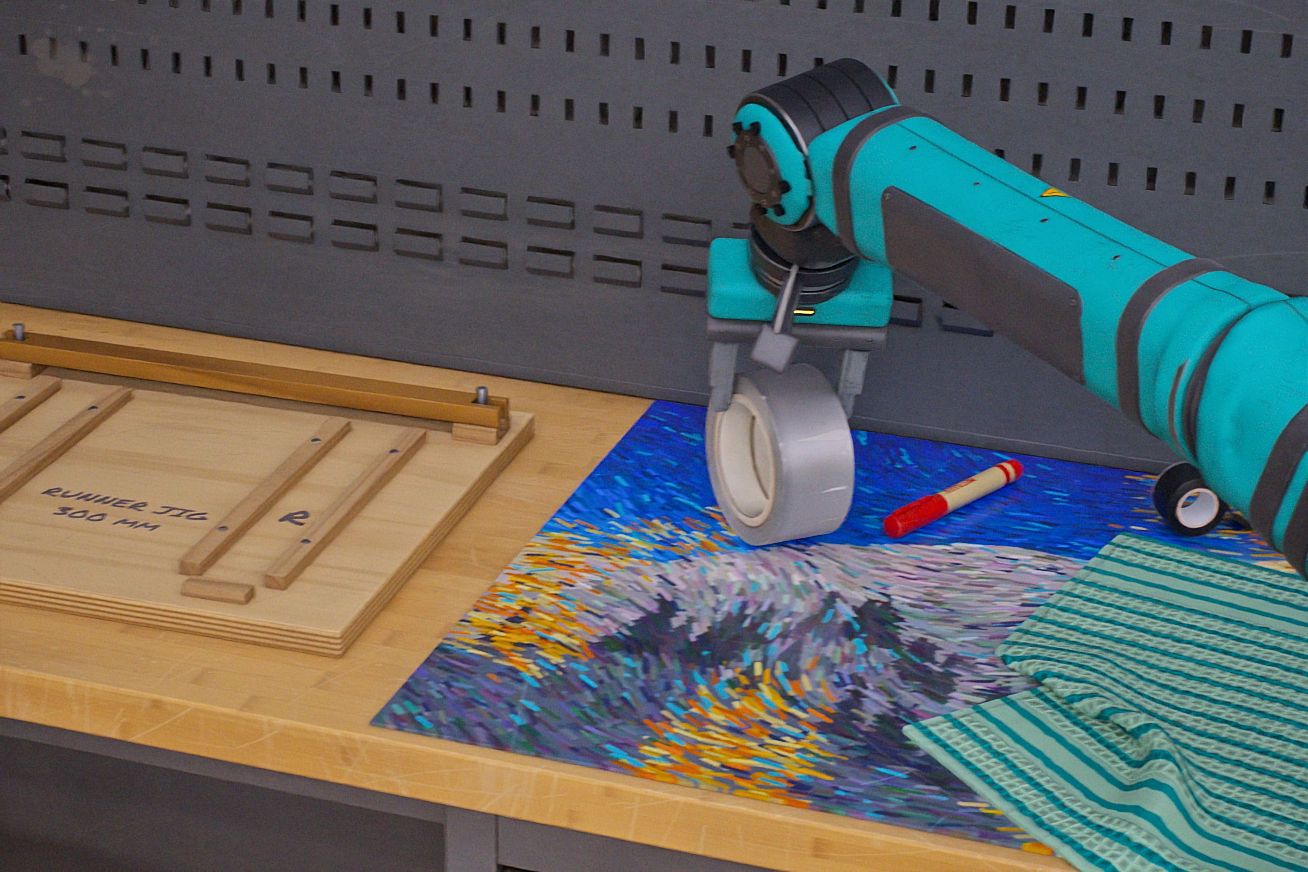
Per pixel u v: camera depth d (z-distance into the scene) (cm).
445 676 157.8
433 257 199.6
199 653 160.3
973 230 139.6
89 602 163.7
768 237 159.5
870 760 150.1
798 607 167.3
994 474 183.3
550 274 197.2
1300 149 176.6
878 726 153.7
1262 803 146.3
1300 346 123.3
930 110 183.6
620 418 195.3
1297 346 123.3
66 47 203.3
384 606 166.3
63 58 203.7
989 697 157.2
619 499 181.5
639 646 161.9
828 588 169.9
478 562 172.7
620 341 197.6
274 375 189.7
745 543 175.7
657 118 190.2
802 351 193.2
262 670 158.6
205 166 202.6
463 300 200.5
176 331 209.1
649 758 149.6
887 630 164.7
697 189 191.2
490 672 158.4
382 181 199.0
